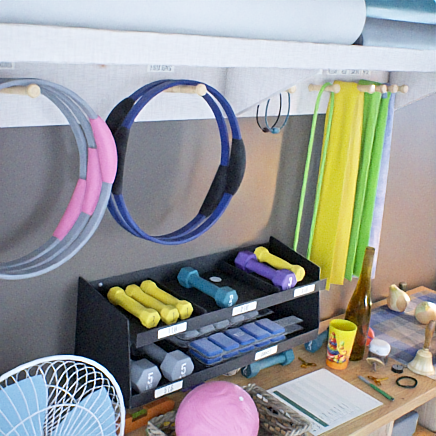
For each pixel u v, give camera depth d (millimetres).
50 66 1434
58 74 1452
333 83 2045
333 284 2426
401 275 2737
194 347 1794
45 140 1497
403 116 2419
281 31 1419
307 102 2019
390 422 2033
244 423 1526
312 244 2164
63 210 1580
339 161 2048
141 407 1799
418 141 2534
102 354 1631
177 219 1829
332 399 1935
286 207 2125
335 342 2083
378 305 2600
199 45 1242
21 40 1013
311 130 1978
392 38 1690
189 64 1239
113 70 1540
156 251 1812
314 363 2117
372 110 2071
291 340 1939
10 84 1243
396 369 2126
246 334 1881
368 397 1968
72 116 1443
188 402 1553
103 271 1711
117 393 1459
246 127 1905
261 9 1349
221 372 1768
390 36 1686
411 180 2580
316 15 1461
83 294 1657
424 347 2142
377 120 2123
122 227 1610
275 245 2097
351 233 2186
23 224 1520
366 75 2174
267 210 2068
